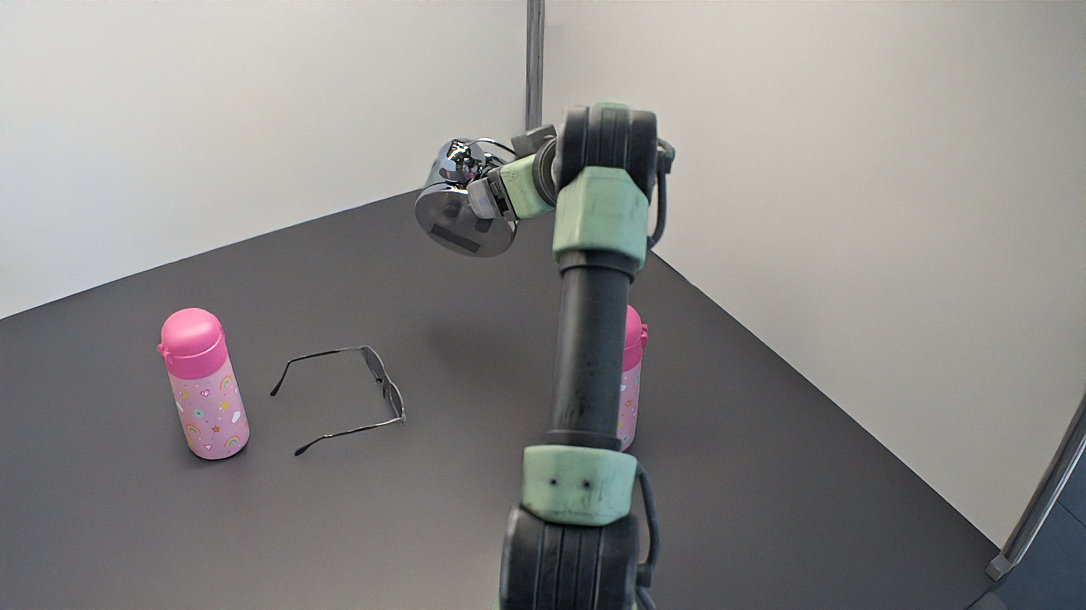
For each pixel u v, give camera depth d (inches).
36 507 34.94
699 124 43.88
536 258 50.45
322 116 50.20
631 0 45.23
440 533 35.12
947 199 31.77
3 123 40.06
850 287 38.09
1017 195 28.72
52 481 36.23
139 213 47.24
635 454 38.68
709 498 36.64
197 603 31.79
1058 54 25.20
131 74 42.73
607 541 19.54
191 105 45.56
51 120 41.53
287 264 49.81
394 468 37.86
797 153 38.46
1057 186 27.00
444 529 35.29
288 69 47.47
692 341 44.82
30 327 44.97
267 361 43.20
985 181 29.85
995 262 30.53
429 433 39.57
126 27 41.19
